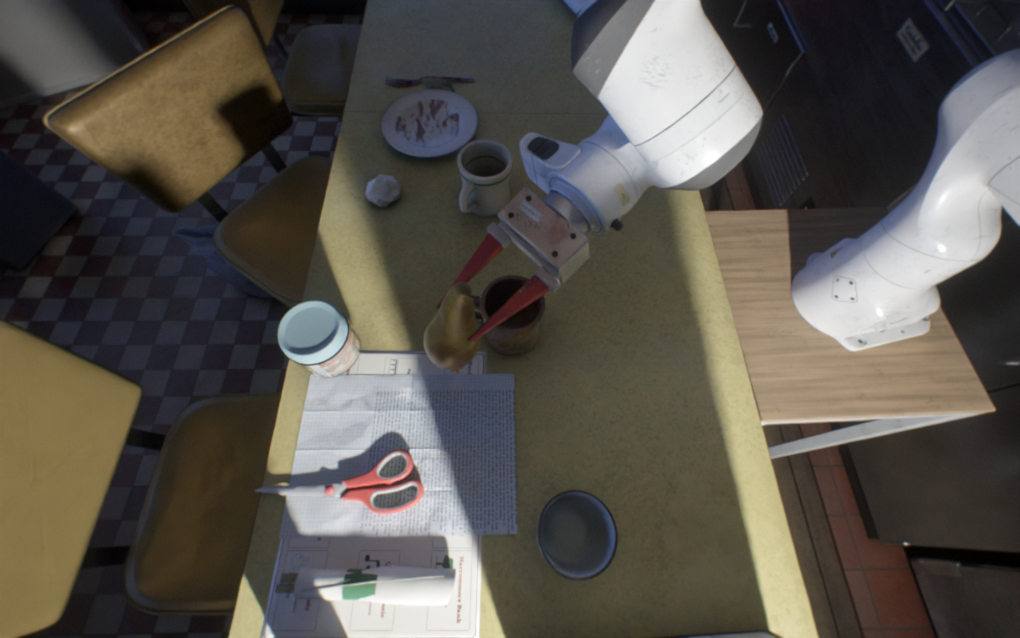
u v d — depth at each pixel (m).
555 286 0.430
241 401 0.887
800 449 1.065
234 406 0.881
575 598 0.512
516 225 0.436
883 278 0.604
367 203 0.761
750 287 0.754
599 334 0.662
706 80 0.322
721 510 0.558
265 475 0.563
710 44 0.321
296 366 0.628
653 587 0.519
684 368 0.641
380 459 0.575
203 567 0.754
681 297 0.694
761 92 1.846
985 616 1.076
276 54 2.369
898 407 0.666
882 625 1.293
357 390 0.614
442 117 0.846
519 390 0.621
